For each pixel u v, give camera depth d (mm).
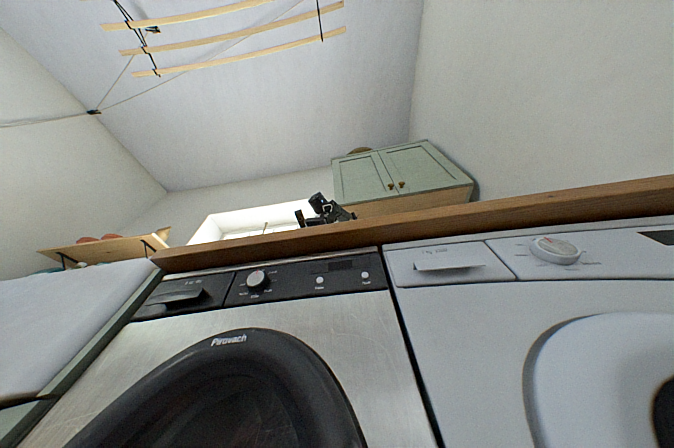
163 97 1883
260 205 1883
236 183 2356
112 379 416
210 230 1911
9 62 1687
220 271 559
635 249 416
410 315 383
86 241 1644
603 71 641
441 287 412
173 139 2100
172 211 2107
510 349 330
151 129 2050
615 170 630
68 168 1774
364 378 328
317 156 2196
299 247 547
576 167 702
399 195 1113
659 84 565
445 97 1331
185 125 2016
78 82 1860
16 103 1651
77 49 1739
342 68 1729
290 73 1748
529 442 273
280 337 357
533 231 473
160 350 433
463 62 1145
